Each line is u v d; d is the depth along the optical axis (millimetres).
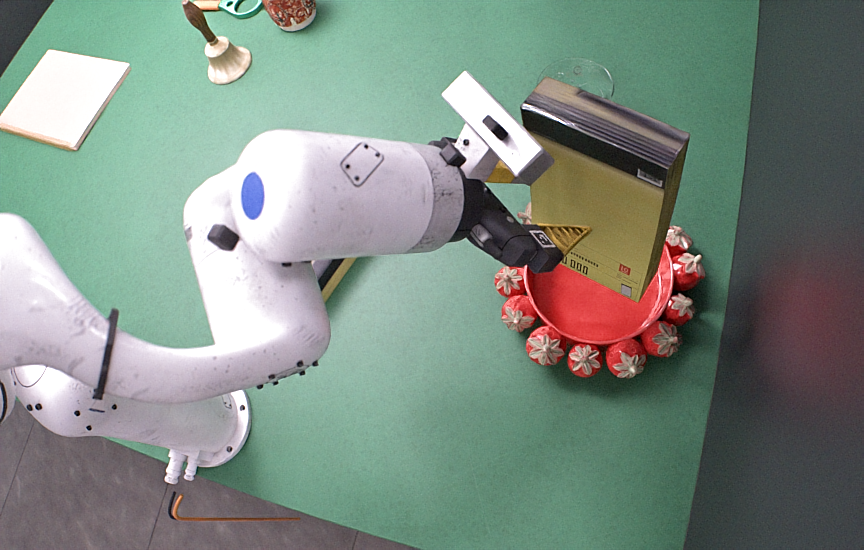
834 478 319
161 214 823
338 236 320
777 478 416
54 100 900
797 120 566
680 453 701
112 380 278
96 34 962
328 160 304
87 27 970
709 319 751
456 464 703
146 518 1500
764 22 850
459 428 716
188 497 1519
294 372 364
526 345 702
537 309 707
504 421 718
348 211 315
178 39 939
